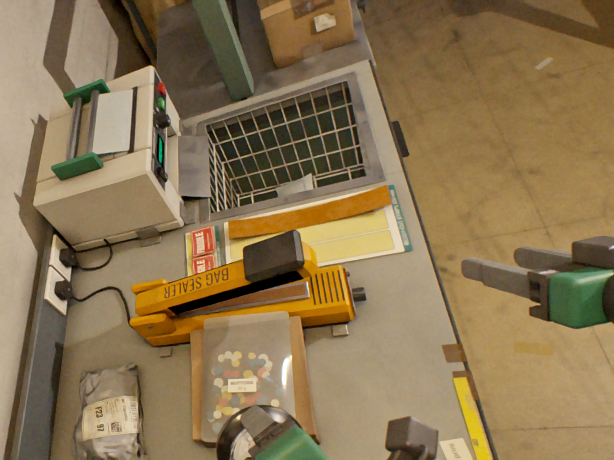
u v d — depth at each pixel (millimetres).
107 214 1204
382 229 984
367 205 1013
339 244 1011
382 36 2343
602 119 1710
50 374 1147
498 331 1550
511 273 552
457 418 781
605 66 1793
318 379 906
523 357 1488
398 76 2191
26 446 1025
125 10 2290
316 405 886
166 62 1724
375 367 871
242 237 1128
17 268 1187
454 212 1791
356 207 1025
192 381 947
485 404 1476
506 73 1959
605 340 1418
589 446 1327
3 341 1091
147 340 1116
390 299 915
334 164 1594
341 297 898
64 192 1170
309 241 1045
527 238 1639
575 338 1452
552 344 1471
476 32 2114
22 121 1337
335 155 1564
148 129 1139
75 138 1216
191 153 1304
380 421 828
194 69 1634
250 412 557
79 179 1167
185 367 1040
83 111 1296
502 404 1457
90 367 1153
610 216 1560
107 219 1219
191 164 1284
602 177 1624
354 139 1366
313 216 1068
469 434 764
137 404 1033
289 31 1358
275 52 1409
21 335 1149
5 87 1299
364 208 1014
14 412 1075
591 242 494
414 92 2113
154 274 1197
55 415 1133
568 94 1806
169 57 1730
